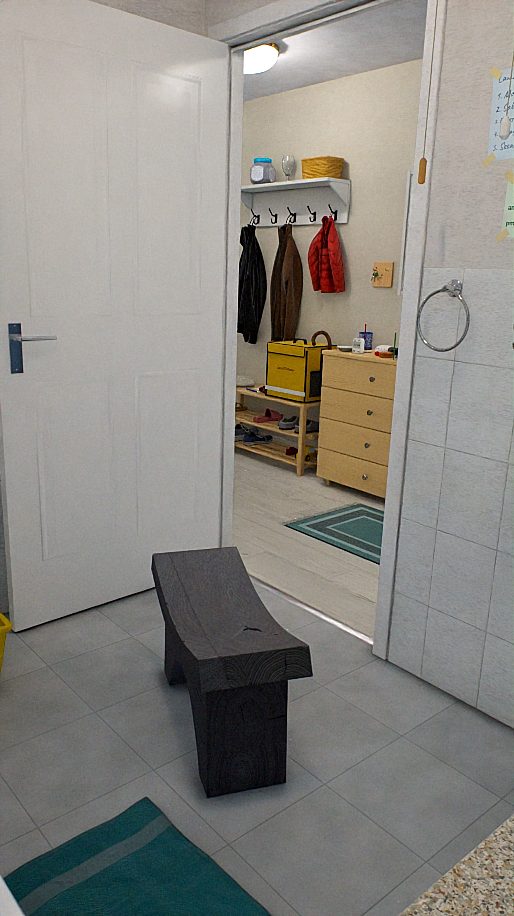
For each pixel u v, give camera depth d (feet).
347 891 4.741
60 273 7.311
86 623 8.172
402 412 6.936
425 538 6.972
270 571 9.764
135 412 8.323
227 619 6.114
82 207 7.319
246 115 15.614
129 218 7.725
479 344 6.208
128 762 5.903
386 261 13.303
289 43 11.561
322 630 8.198
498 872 1.544
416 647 7.265
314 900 4.664
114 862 4.884
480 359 6.222
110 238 7.622
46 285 7.237
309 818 5.364
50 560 7.975
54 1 6.697
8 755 5.937
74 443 7.851
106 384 7.974
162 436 8.657
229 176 8.650
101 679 7.075
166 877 4.774
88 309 7.624
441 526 6.804
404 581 7.258
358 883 4.806
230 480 9.808
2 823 5.215
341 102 13.562
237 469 14.722
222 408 9.430
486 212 6.004
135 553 8.775
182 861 4.894
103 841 5.043
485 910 1.450
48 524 7.857
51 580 8.040
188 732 6.312
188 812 5.382
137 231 7.816
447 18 6.015
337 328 14.489
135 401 8.288
